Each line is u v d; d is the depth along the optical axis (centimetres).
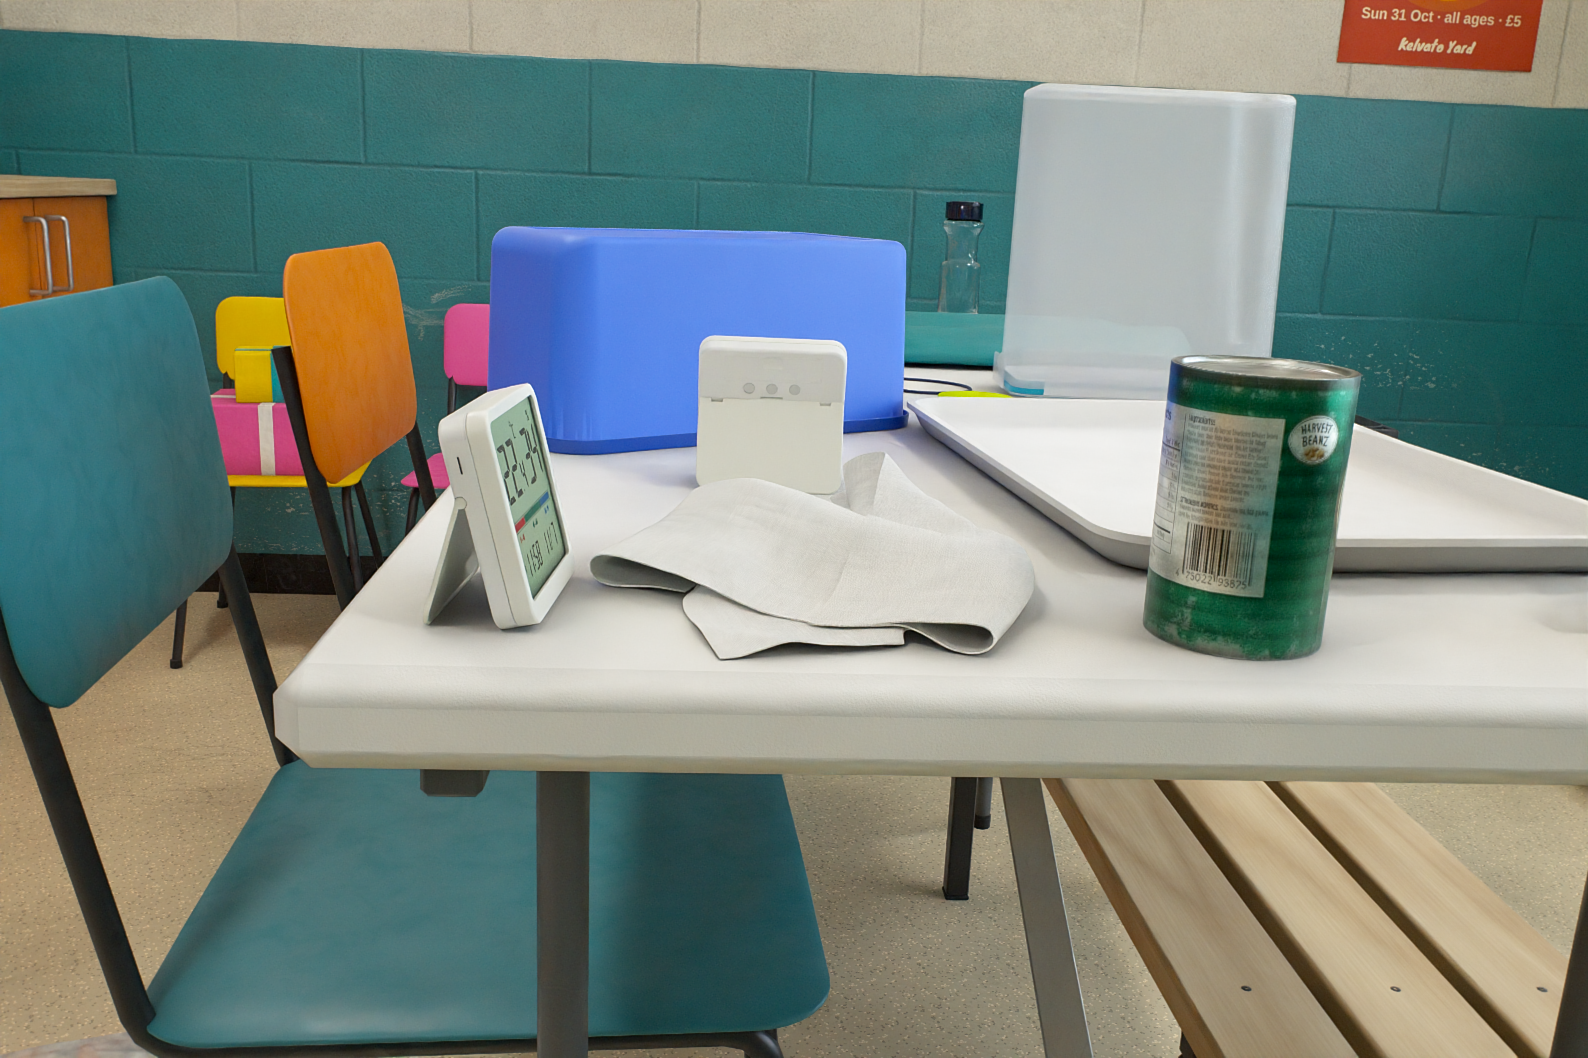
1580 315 300.5
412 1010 77.6
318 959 82.0
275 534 294.7
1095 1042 152.7
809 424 78.5
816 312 95.0
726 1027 78.0
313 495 125.1
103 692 239.0
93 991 153.8
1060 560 66.7
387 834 97.9
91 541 78.3
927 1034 152.8
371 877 91.8
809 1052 148.7
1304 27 281.6
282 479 248.9
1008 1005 158.9
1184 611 54.1
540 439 58.6
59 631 73.1
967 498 79.2
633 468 83.3
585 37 273.4
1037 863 79.5
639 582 59.2
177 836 189.6
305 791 103.7
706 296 89.6
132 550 83.9
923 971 165.0
